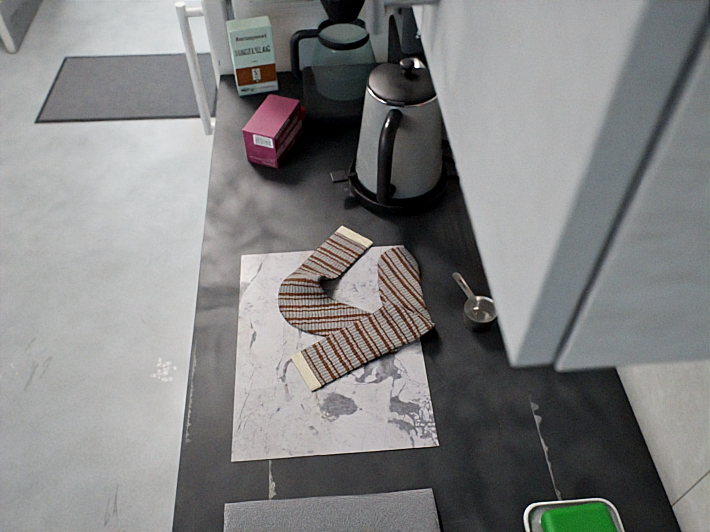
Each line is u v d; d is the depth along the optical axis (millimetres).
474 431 843
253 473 809
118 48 3163
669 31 154
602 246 216
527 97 232
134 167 2574
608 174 190
